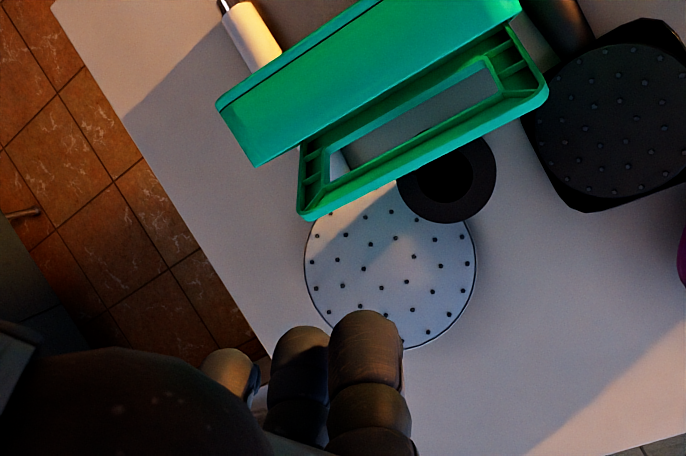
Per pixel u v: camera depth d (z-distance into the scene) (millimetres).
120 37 360
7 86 1574
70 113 1522
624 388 306
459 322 330
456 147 175
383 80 161
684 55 228
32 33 1493
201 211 374
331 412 75
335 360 82
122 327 1668
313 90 168
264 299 375
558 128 267
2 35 1531
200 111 354
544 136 273
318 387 91
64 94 1510
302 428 85
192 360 1604
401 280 302
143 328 1638
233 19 304
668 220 276
